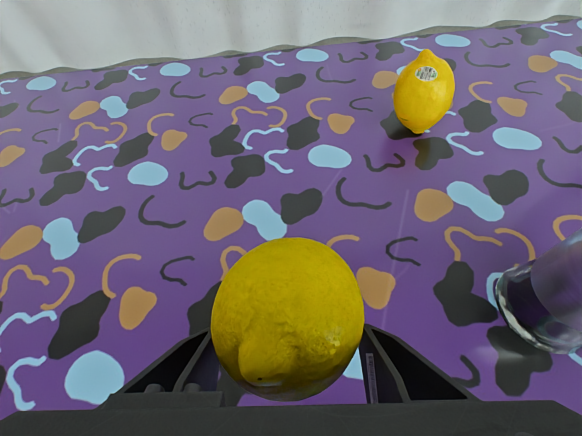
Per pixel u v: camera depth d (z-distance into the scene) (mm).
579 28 468
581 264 179
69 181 370
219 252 303
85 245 319
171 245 311
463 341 244
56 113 446
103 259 308
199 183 354
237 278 101
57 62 509
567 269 190
